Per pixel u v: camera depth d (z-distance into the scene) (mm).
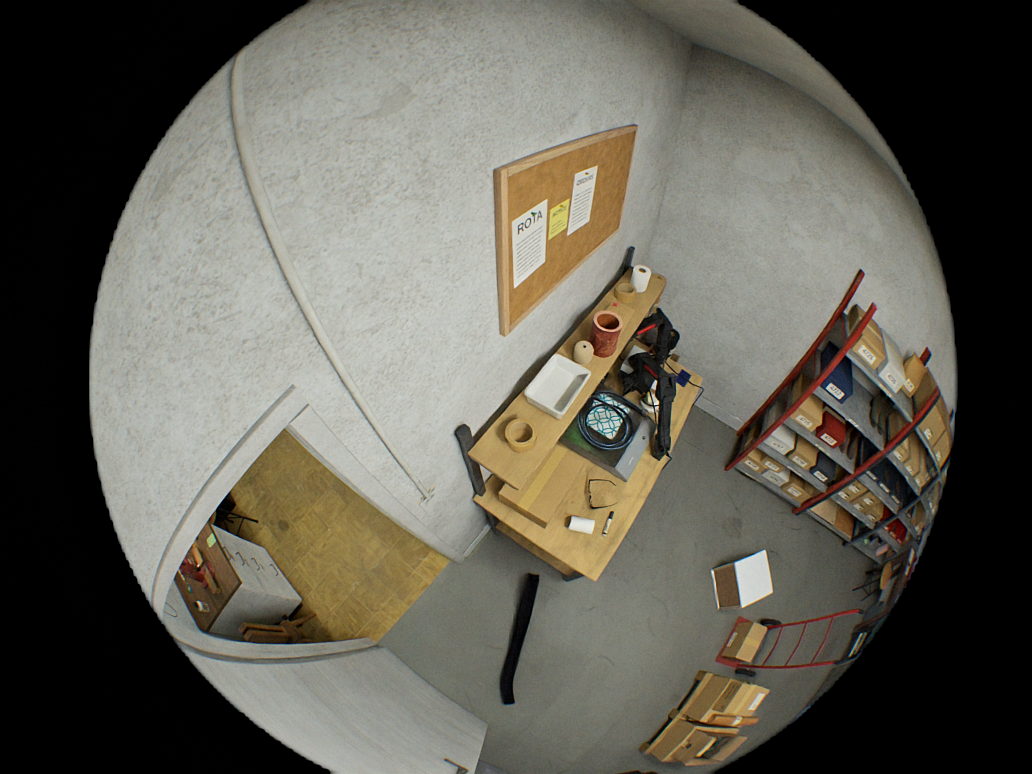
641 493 1584
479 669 1700
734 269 1879
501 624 1906
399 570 2090
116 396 167
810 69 263
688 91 1237
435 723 1075
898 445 1133
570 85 619
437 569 2117
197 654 264
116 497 150
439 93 401
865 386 1553
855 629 1226
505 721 1446
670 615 1895
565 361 1310
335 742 435
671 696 1486
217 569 1155
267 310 383
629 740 1272
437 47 328
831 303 1491
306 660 921
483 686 1621
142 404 223
